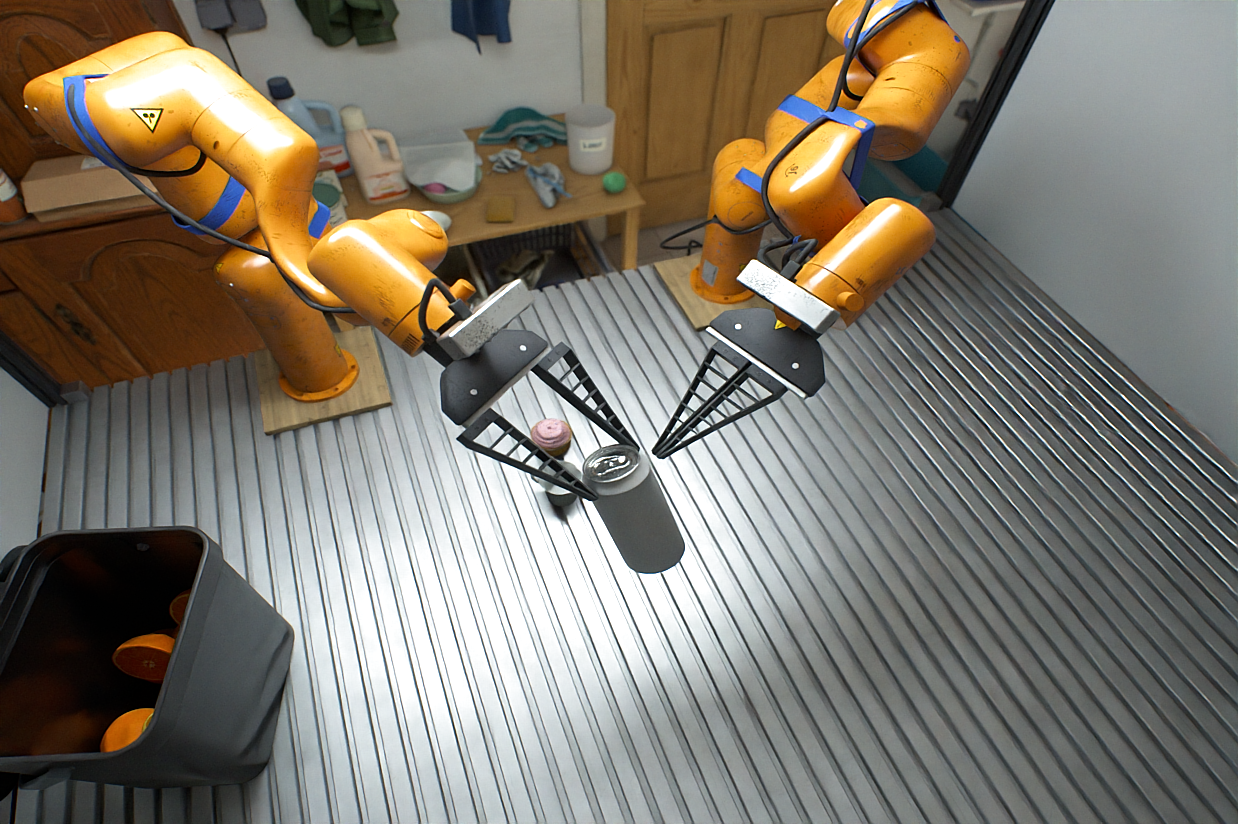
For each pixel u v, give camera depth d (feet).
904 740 2.995
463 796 2.831
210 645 2.474
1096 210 4.077
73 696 2.593
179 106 2.270
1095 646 3.198
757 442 3.875
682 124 8.119
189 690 2.330
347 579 3.430
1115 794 2.842
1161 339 3.957
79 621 2.644
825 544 3.506
